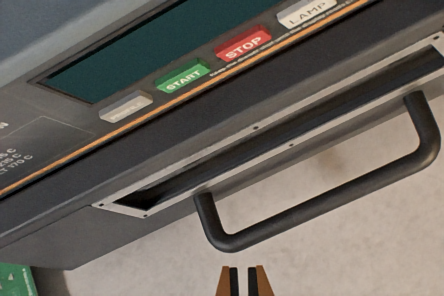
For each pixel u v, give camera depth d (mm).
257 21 465
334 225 623
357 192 553
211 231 591
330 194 559
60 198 549
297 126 560
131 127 536
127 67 464
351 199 556
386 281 601
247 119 510
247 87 505
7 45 438
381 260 605
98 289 698
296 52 495
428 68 530
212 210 596
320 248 625
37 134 507
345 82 500
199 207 598
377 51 480
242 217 654
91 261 705
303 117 595
